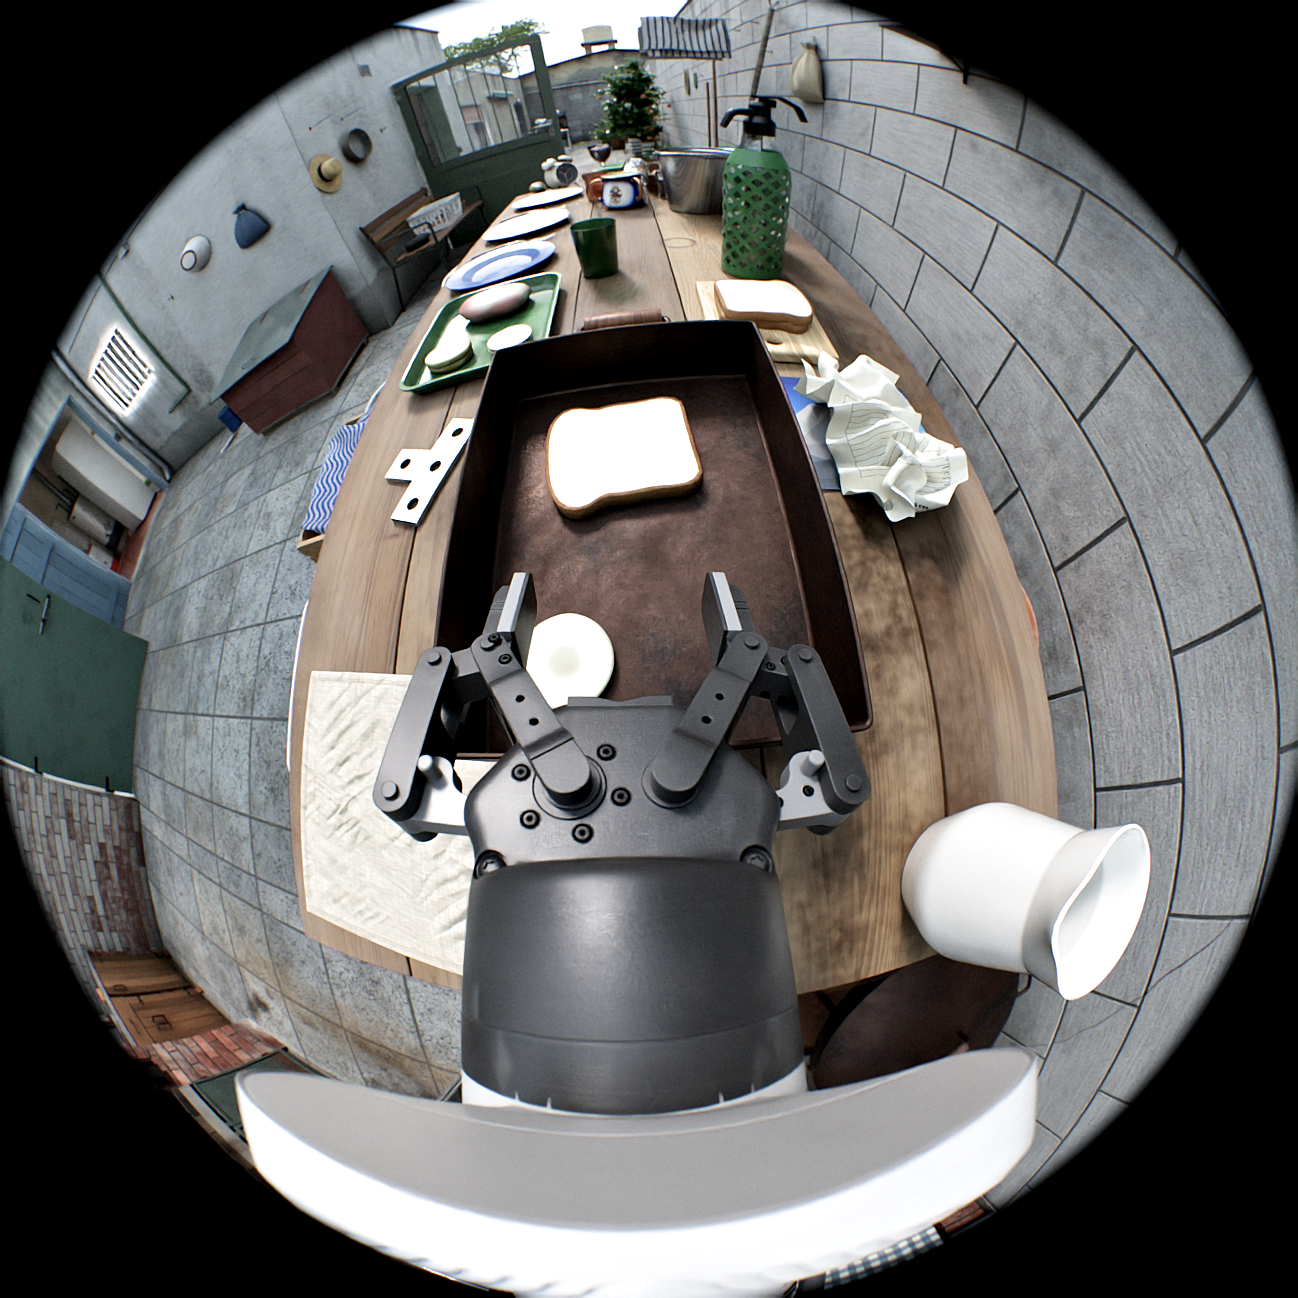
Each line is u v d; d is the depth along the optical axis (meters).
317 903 0.253
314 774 0.290
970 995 0.380
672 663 0.254
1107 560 0.379
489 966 0.054
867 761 0.266
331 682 0.314
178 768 1.075
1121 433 0.274
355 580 0.346
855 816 0.256
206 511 1.587
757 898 0.066
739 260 0.422
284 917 0.878
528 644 0.159
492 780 0.099
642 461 0.284
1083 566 0.442
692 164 0.441
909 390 0.370
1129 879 0.081
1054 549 0.513
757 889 0.068
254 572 1.321
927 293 0.635
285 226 0.751
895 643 0.288
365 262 1.351
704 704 0.112
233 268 0.762
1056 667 0.535
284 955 0.827
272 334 1.153
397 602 0.333
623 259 0.502
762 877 0.072
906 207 0.507
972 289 0.482
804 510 0.240
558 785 0.091
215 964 0.756
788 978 0.060
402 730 0.105
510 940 0.056
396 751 0.100
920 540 0.312
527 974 0.051
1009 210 0.230
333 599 0.343
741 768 0.105
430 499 0.357
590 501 0.277
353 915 0.250
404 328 1.788
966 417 0.689
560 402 0.329
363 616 0.333
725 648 0.147
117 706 1.011
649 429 0.294
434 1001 0.808
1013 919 0.115
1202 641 0.177
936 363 0.728
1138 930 0.180
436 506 0.360
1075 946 0.093
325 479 0.673
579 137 5.526
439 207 1.385
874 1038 0.393
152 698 1.219
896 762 0.264
